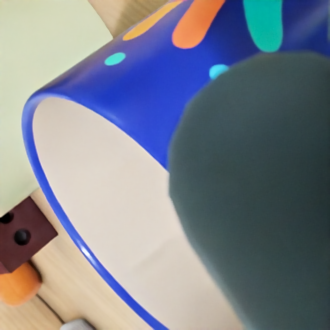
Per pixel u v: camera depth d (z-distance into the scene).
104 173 0.203
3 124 0.299
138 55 0.148
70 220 0.199
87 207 0.201
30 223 0.569
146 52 0.148
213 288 0.198
